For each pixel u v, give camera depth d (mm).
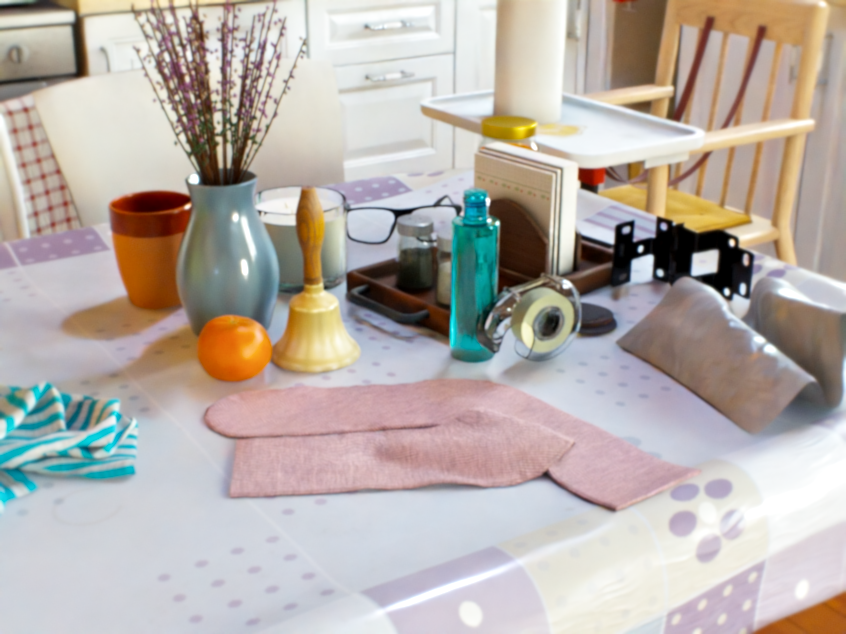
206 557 789
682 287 1103
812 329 998
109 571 774
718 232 1210
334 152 1889
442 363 1074
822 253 2641
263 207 1256
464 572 756
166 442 936
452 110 2022
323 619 710
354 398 1001
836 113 2527
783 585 893
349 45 2748
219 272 1075
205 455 917
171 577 768
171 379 1042
